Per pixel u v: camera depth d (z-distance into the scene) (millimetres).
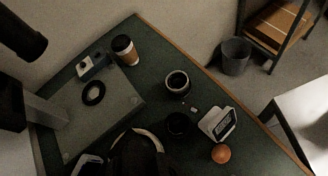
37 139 521
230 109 335
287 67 1285
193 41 1082
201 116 420
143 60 542
